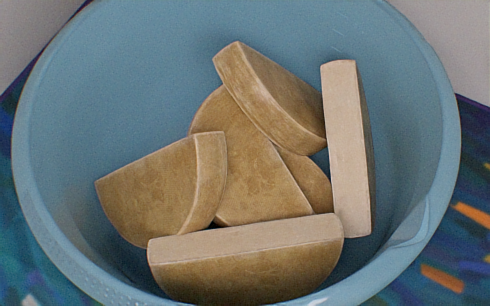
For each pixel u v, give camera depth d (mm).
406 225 526
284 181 579
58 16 732
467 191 666
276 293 562
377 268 486
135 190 574
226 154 542
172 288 541
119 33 610
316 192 614
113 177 593
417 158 575
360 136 591
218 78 694
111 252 594
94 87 610
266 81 574
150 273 609
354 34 625
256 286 553
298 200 578
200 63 681
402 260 494
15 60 702
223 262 533
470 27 637
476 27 634
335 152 593
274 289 559
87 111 608
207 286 545
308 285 564
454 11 631
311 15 637
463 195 664
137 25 618
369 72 636
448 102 550
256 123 576
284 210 574
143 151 668
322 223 554
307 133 589
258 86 566
